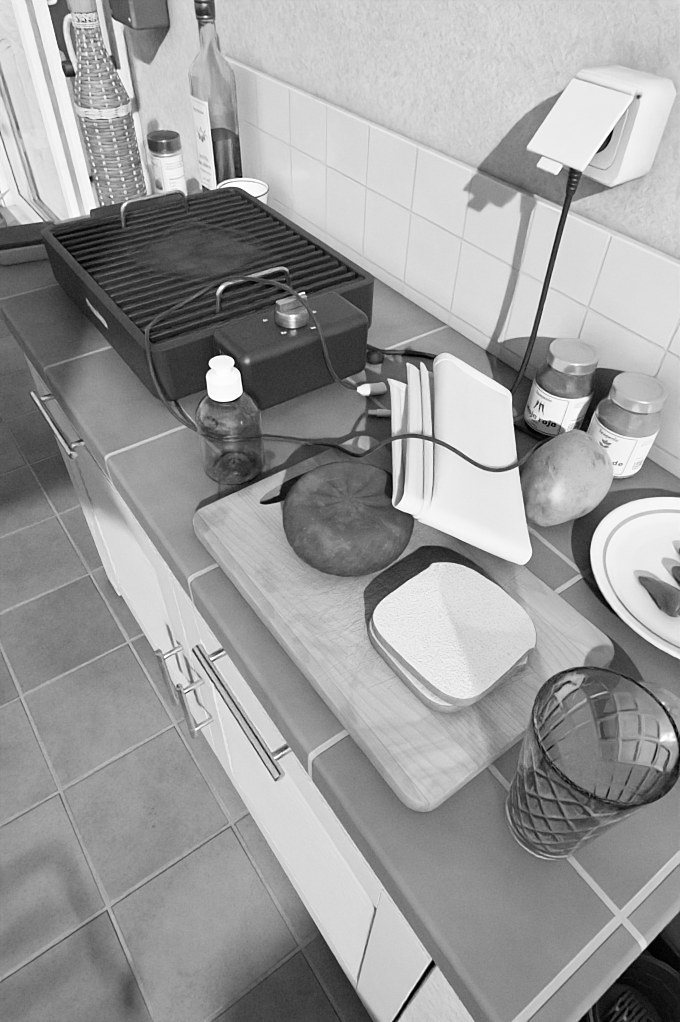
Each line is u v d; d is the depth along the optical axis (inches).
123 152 38.55
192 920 46.16
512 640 20.05
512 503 23.43
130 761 53.82
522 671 20.36
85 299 32.73
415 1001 27.65
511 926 16.23
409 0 29.61
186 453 27.99
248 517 24.55
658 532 25.12
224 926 45.97
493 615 20.64
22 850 48.99
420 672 19.25
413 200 33.91
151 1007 42.79
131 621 63.16
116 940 45.23
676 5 21.12
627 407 25.22
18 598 64.67
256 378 27.61
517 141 28.00
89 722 56.04
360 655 20.60
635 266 25.38
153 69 53.00
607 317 27.32
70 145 89.90
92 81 35.97
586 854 17.42
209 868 48.47
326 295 30.35
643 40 22.34
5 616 63.17
